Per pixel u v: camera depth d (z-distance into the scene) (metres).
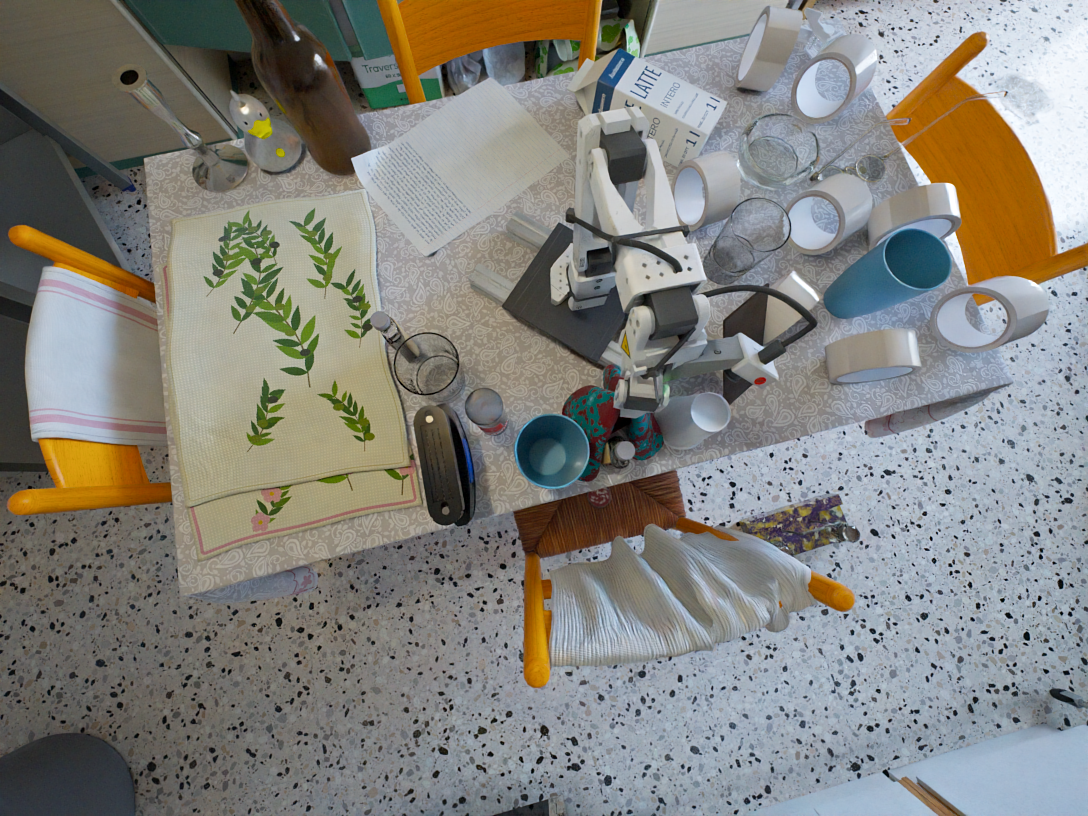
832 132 0.625
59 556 1.231
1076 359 1.367
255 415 0.529
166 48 1.180
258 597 0.607
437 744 1.143
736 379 0.316
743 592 0.485
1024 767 0.996
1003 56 1.599
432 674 1.177
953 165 0.625
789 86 0.640
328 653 1.185
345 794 1.120
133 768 1.128
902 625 1.209
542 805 1.036
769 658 1.190
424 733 1.148
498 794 1.122
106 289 0.577
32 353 0.492
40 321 0.502
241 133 1.490
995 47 1.607
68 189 1.167
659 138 0.582
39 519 1.251
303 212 0.585
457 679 1.175
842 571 1.236
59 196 1.163
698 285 0.263
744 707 1.165
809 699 1.170
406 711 1.158
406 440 0.518
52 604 1.206
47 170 1.178
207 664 1.178
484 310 0.567
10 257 1.126
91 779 1.031
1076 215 1.469
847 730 1.156
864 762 1.142
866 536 1.256
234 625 1.198
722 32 1.529
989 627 1.209
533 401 0.543
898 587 1.229
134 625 1.196
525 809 1.037
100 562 1.229
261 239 0.572
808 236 0.580
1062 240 1.450
